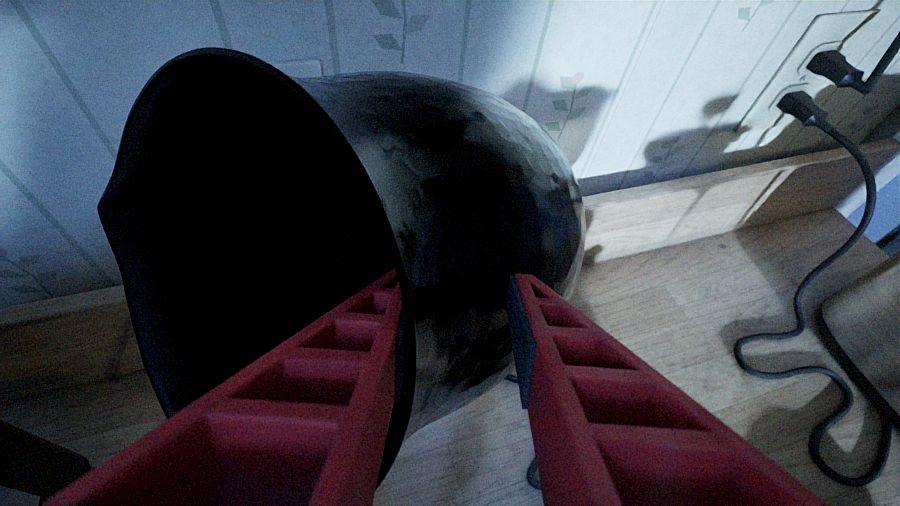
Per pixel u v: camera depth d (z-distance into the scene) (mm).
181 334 134
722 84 380
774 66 383
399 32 257
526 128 133
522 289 91
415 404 82
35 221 279
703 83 372
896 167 591
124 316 313
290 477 51
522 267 108
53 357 323
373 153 80
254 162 151
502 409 376
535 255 112
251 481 52
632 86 349
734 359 424
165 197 133
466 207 96
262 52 242
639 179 454
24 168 251
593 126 371
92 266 321
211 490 52
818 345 441
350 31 248
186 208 142
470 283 94
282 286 173
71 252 306
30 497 231
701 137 430
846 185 527
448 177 95
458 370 99
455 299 90
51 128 239
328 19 240
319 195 187
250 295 160
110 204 126
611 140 392
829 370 418
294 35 241
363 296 83
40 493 239
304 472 51
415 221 81
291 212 177
